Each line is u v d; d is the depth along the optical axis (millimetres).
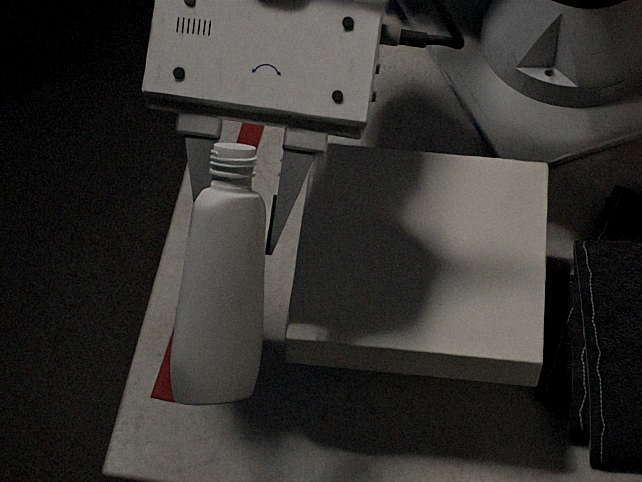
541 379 956
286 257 1028
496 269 919
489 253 926
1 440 1961
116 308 2083
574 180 1069
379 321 897
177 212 1050
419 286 911
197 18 801
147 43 2374
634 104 1099
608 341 953
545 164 967
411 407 961
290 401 963
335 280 914
